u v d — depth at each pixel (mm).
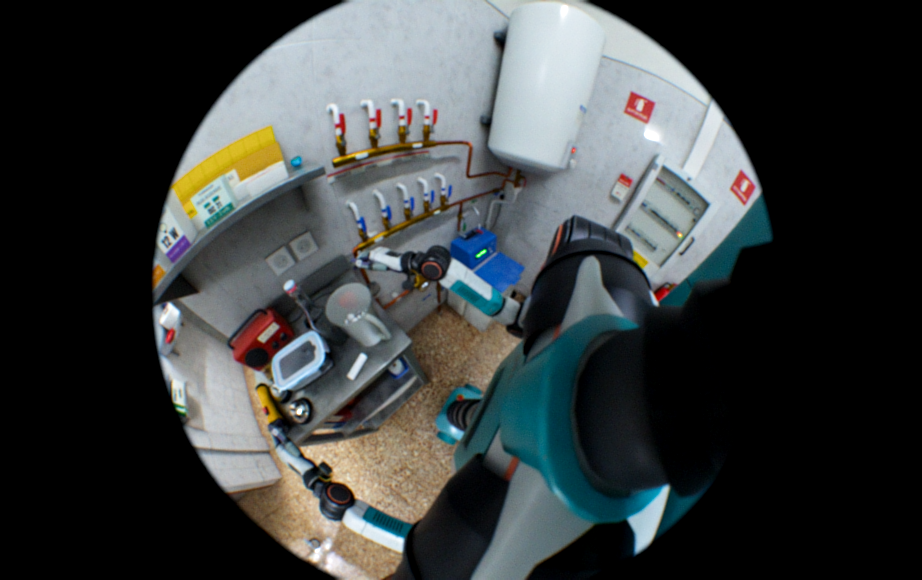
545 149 573
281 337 382
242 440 368
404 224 710
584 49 185
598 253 116
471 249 1069
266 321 335
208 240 98
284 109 157
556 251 175
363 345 483
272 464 470
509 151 636
